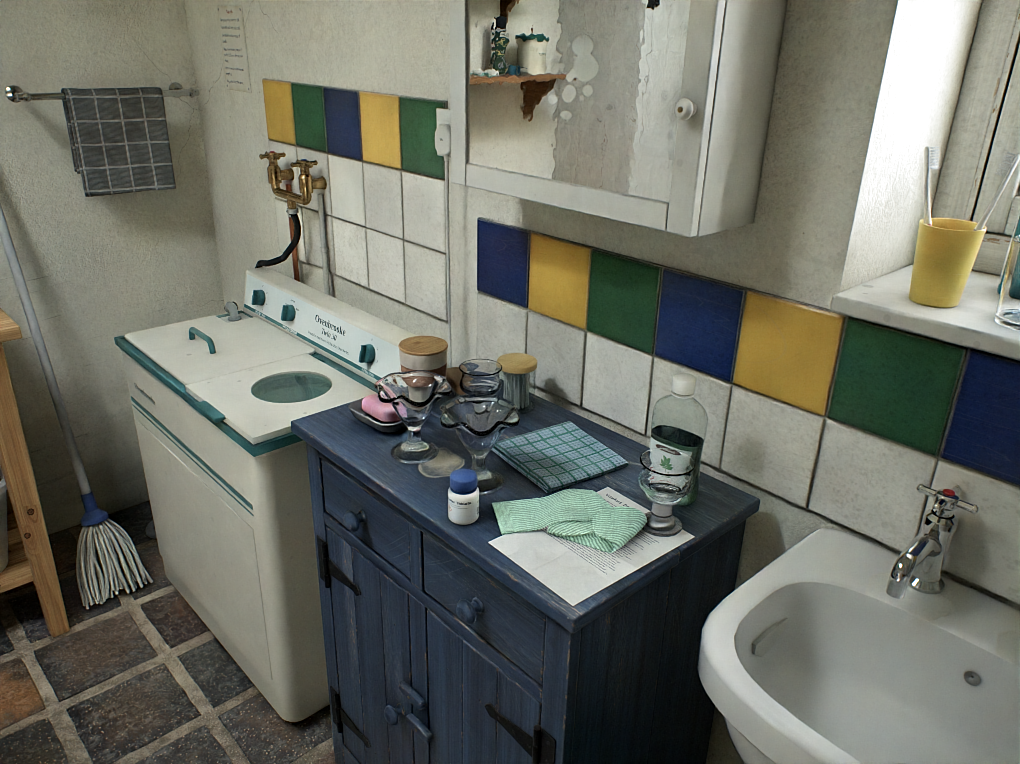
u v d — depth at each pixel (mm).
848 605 1030
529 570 1037
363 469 1267
